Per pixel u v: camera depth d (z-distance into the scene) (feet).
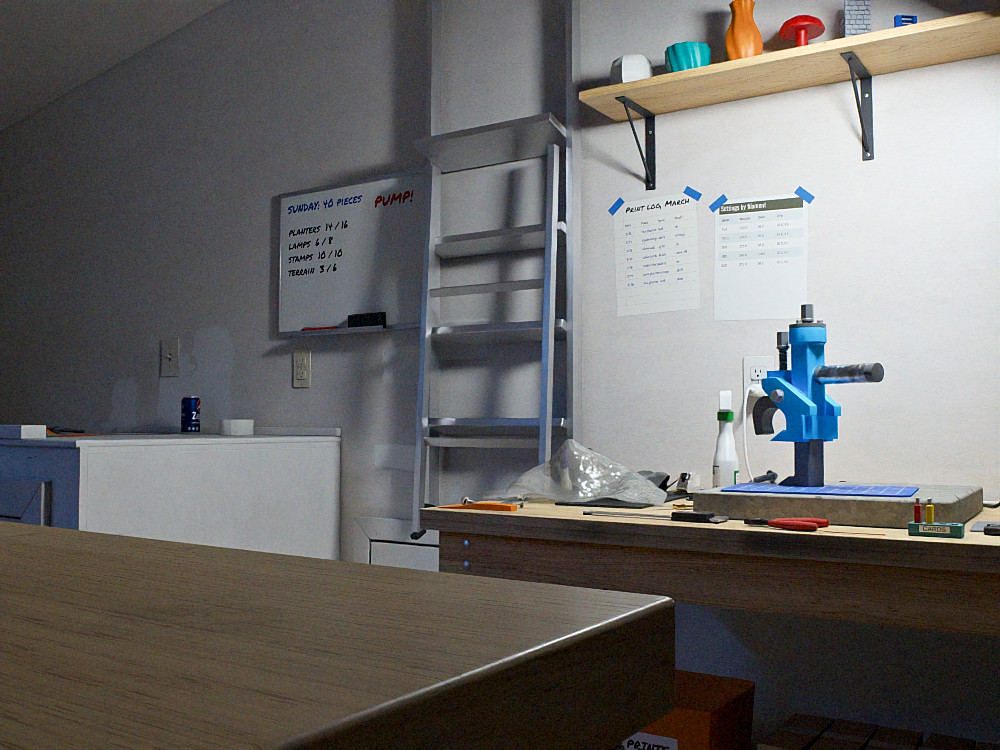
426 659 0.806
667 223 7.579
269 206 10.084
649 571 5.118
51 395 12.160
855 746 5.184
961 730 6.258
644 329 7.654
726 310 7.282
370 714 0.666
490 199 8.529
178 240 10.886
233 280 10.343
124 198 11.485
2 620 0.943
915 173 6.571
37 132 12.610
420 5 9.069
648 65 7.355
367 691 0.709
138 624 0.934
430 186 8.479
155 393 10.997
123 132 11.558
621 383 7.745
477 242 8.287
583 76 8.058
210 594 1.100
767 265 7.121
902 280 6.592
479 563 5.721
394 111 9.189
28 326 12.523
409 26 9.133
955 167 6.430
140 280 11.241
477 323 8.543
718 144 7.374
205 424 10.487
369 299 9.217
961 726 6.259
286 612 1.000
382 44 9.312
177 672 0.757
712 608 7.244
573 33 7.903
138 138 11.387
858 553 4.434
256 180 10.212
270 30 10.200
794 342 5.576
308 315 9.655
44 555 1.402
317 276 9.609
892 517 4.753
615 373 7.779
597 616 0.986
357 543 9.146
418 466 8.247
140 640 0.866
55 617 0.962
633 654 1.003
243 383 10.187
